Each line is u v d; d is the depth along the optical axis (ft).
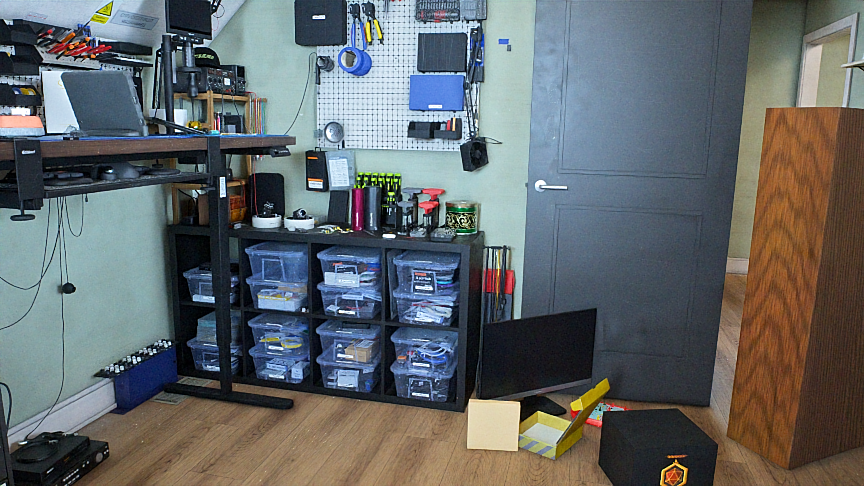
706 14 8.369
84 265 8.266
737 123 8.547
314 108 10.189
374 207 9.551
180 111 8.583
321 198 10.442
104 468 7.307
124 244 9.005
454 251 8.666
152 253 9.636
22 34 6.501
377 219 9.614
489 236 9.881
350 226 9.951
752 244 7.923
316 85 10.111
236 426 8.475
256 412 8.913
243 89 10.229
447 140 9.693
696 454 6.760
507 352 8.704
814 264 7.142
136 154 6.671
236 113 10.534
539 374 9.043
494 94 9.470
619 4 8.552
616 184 9.001
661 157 8.818
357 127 9.999
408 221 10.154
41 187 4.570
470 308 8.997
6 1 6.633
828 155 6.908
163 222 9.851
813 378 7.437
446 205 9.463
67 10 7.422
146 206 9.426
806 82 16.986
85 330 8.352
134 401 8.912
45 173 5.282
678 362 9.299
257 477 7.246
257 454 7.762
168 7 7.976
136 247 9.264
